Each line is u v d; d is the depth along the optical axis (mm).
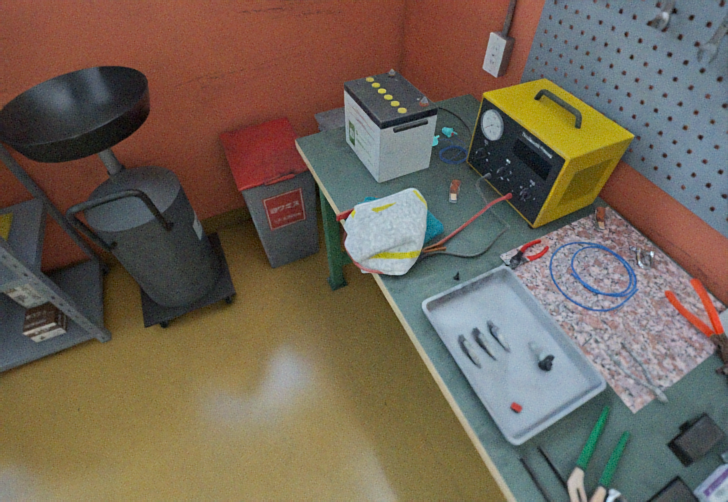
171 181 1300
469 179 1059
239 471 1275
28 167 1356
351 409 1416
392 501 1216
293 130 1600
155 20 1216
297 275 1819
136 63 1283
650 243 903
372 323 1652
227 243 1950
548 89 934
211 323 1652
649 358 710
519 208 943
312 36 1497
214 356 1552
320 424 1380
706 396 659
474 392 678
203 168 1715
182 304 1551
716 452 597
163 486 1238
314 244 1839
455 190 1010
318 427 1373
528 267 858
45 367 1508
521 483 580
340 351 1569
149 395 1443
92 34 1161
